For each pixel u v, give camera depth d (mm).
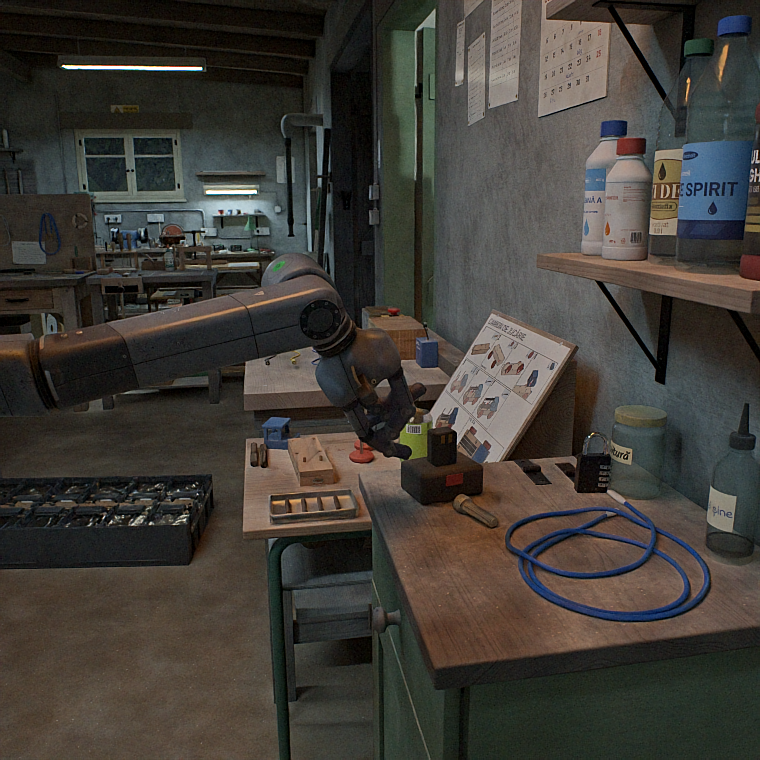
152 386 4587
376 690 1165
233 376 5441
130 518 2641
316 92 6404
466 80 1958
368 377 880
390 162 3276
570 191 1347
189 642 2107
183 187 8041
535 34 1471
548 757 709
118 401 4758
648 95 1063
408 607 759
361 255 5554
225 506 3074
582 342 1330
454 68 2066
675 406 1036
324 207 5519
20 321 5493
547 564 829
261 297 750
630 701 711
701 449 978
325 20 5397
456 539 894
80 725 1762
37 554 2527
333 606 1864
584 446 1019
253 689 1898
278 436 1522
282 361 1932
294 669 1828
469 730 684
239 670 1978
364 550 1358
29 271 4624
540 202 1493
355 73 5292
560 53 1350
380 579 1061
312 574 1270
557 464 1143
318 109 6290
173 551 2551
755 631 704
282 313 744
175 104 7806
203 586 2422
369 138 5351
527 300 1594
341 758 1655
